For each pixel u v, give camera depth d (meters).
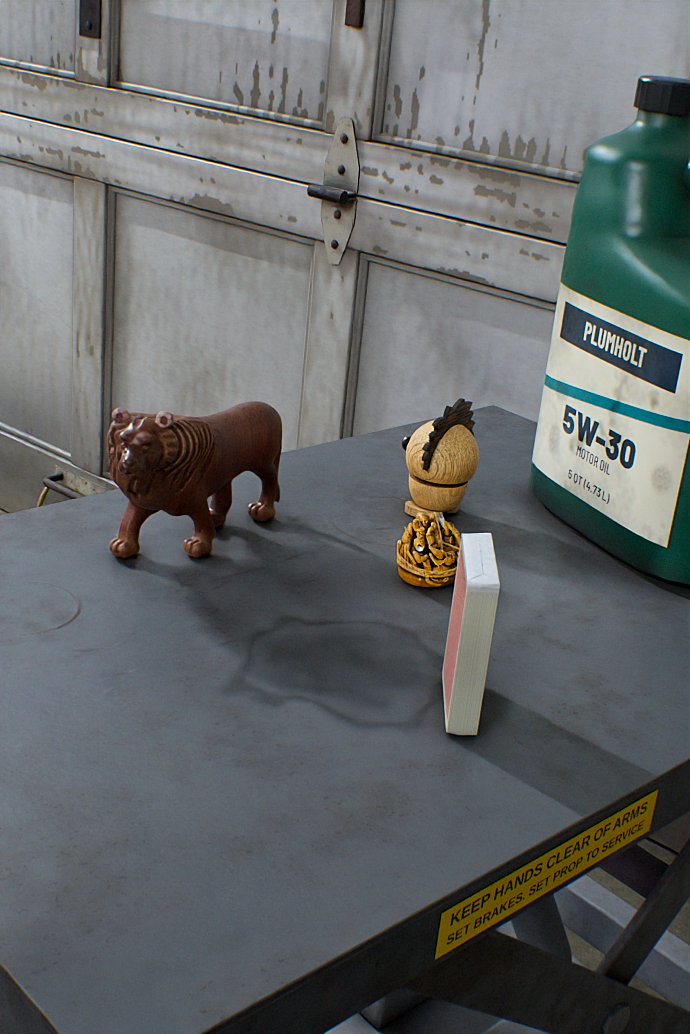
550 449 0.956
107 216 1.959
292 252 1.755
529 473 1.049
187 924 0.537
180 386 1.962
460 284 1.588
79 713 0.672
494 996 0.716
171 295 1.925
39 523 0.878
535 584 0.862
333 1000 0.537
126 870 0.564
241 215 1.779
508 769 0.662
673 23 1.347
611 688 0.746
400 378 1.692
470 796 0.637
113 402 2.071
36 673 0.704
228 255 1.831
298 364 1.799
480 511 0.967
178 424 0.793
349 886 0.568
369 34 1.573
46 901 0.542
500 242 1.530
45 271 2.096
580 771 0.666
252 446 0.864
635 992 0.850
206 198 1.812
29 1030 0.499
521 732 0.695
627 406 0.871
